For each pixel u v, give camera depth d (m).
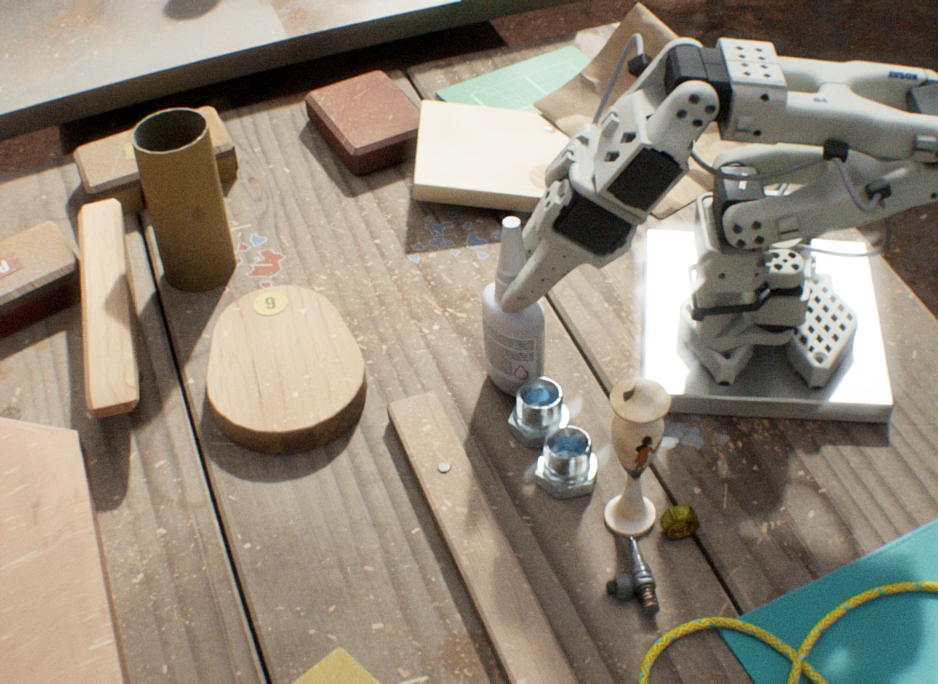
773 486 0.678
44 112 0.939
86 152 0.892
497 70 0.994
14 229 0.880
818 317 0.727
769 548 0.647
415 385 0.747
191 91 1.067
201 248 0.793
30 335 0.794
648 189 0.602
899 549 0.636
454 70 1.003
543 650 0.593
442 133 0.877
